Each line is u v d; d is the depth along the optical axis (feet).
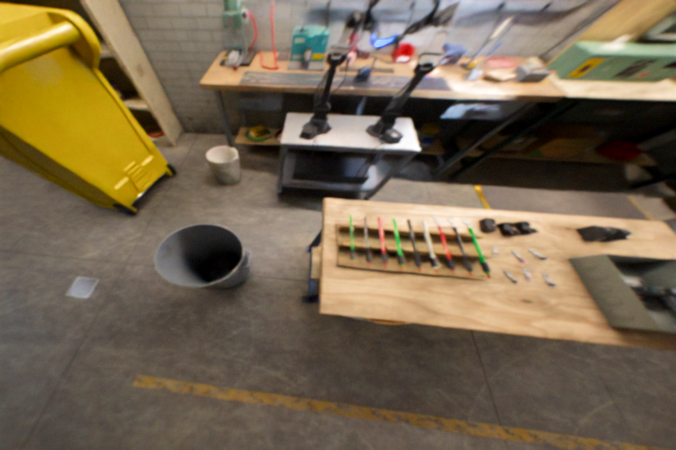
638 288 2.012
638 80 3.992
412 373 3.978
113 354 4.229
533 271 2.357
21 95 3.014
